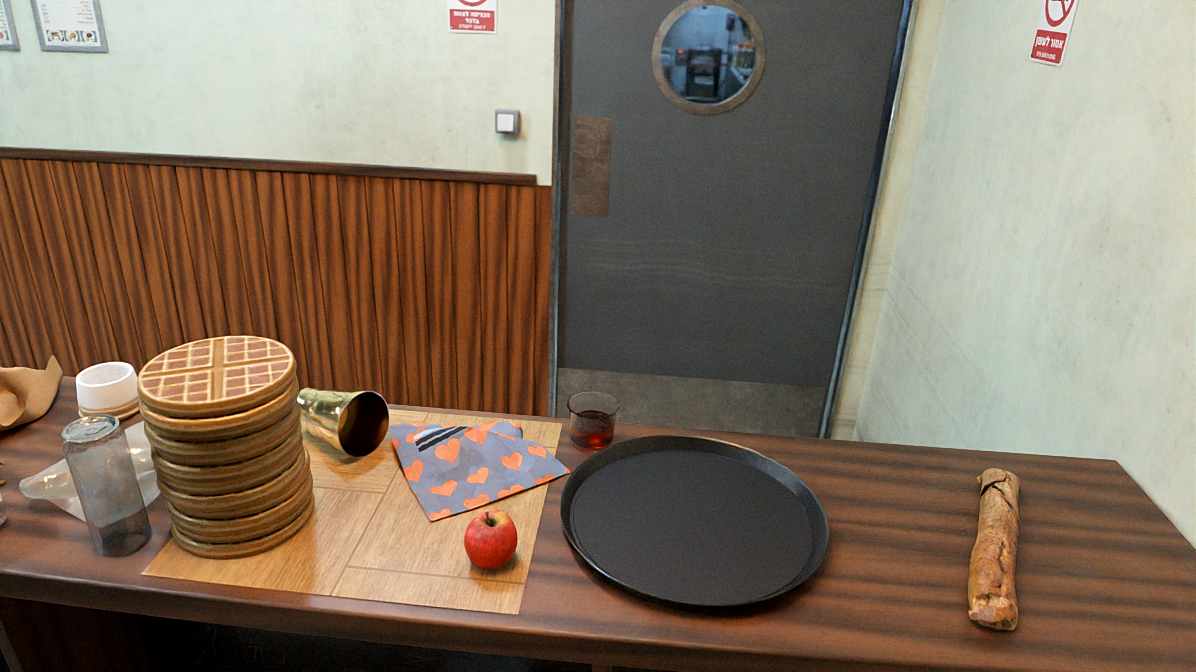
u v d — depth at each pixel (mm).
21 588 880
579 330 2711
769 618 875
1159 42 1184
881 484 1124
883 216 2422
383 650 1213
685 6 2221
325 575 900
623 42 2282
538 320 2672
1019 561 980
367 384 2825
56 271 2717
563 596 892
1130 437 1200
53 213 2617
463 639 855
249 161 2472
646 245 2555
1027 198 1600
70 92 2435
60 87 2430
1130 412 1205
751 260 2551
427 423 1215
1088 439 1316
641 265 2588
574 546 939
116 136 2490
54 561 892
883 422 2447
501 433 1172
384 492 1050
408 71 2335
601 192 2487
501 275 2596
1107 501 1107
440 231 2544
